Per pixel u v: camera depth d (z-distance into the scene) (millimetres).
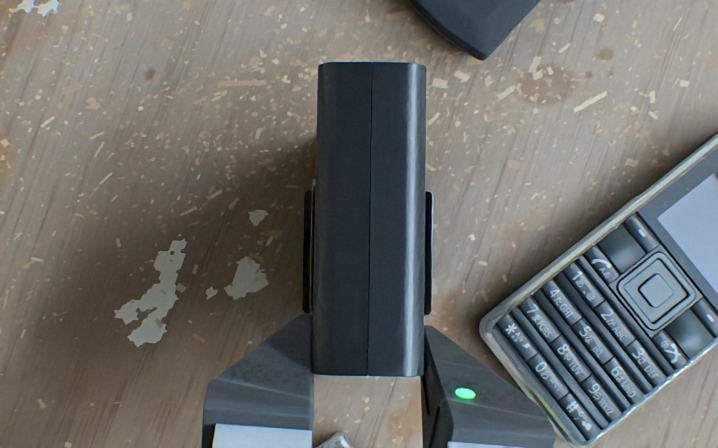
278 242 324
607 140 325
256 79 328
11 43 331
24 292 324
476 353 320
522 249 322
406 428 318
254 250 324
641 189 323
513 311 303
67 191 326
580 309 303
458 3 307
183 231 325
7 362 322
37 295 324
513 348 302
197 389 320
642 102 326
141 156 327
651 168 324
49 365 322
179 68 329
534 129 326
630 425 317
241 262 324
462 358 249
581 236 322
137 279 324
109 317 323
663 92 326
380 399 319
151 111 328
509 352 302
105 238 325
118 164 327
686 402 318
